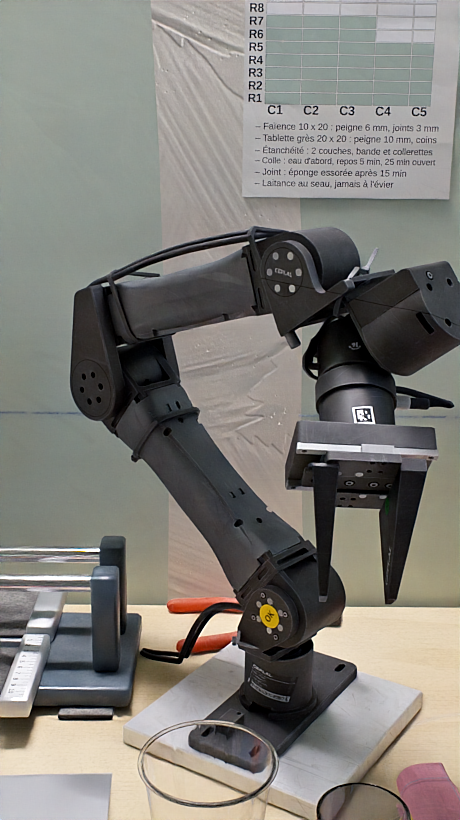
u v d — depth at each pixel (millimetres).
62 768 872
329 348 779
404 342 729
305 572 873
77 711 942
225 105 1016
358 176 1036
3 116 1018
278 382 1097
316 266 765
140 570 1159
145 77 1009
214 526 898
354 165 1033
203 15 992
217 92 1012
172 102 1015
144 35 998
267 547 870
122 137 1025
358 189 1040
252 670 899
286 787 822
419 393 783
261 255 798
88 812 810
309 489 768
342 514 1142
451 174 1038
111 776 853
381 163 1033
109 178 1036
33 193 1040
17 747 899
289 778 833
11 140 1025
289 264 770
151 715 917
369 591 1169
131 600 1170
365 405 743
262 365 1092
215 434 1113
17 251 1056
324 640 1087
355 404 743
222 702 938
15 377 1094
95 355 930
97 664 963
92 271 1063
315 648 1071
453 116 1020
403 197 1042
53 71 1007
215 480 906
